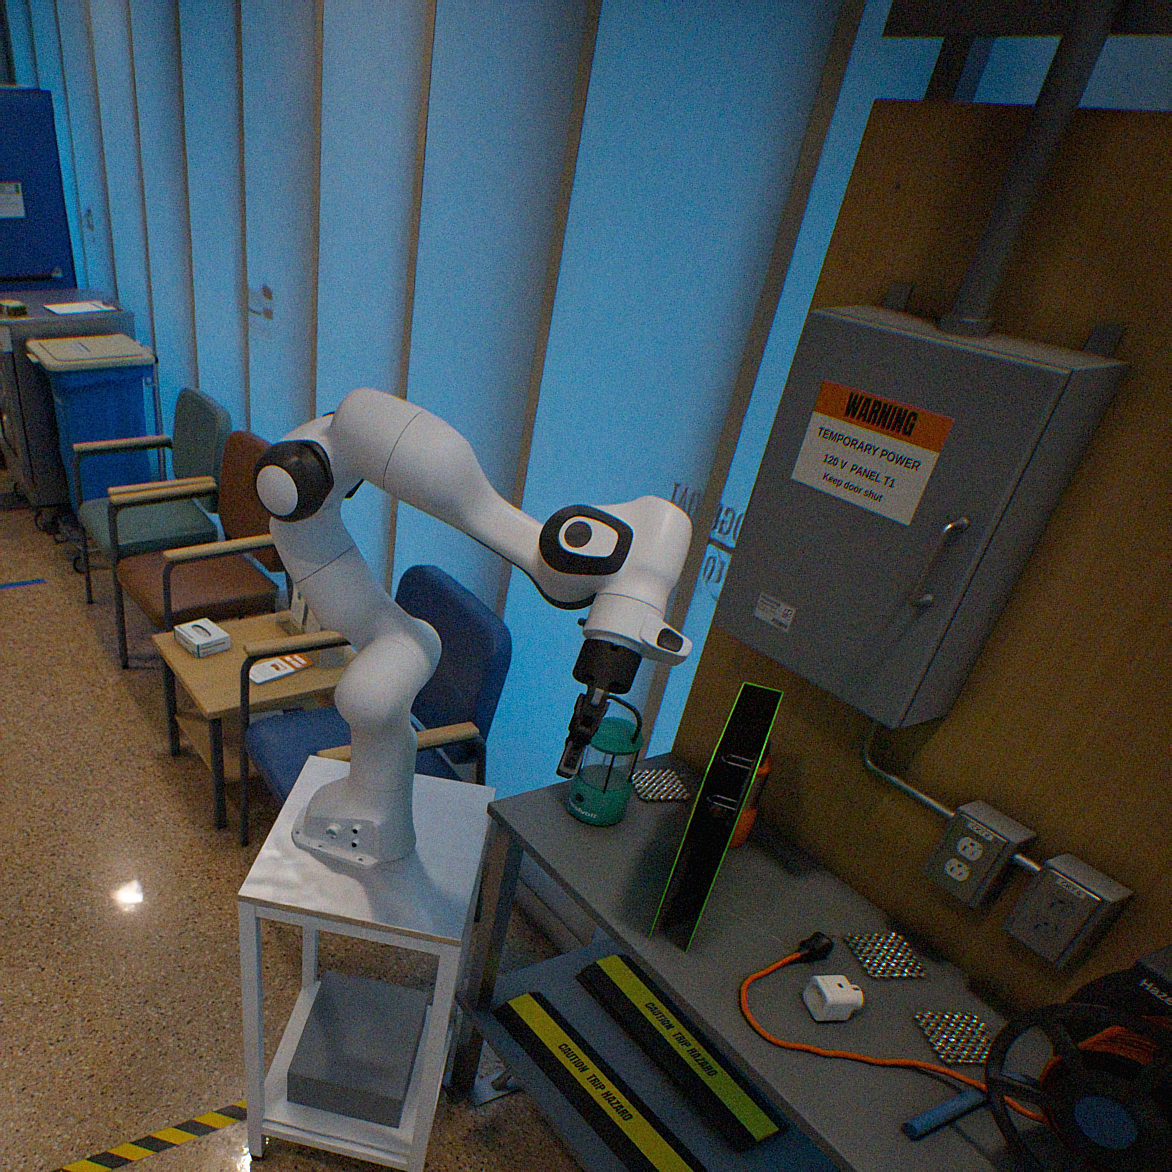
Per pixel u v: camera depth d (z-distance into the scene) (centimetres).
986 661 130.1
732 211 157.6
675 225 168.4
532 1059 195.1
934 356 115.0
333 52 250.2
